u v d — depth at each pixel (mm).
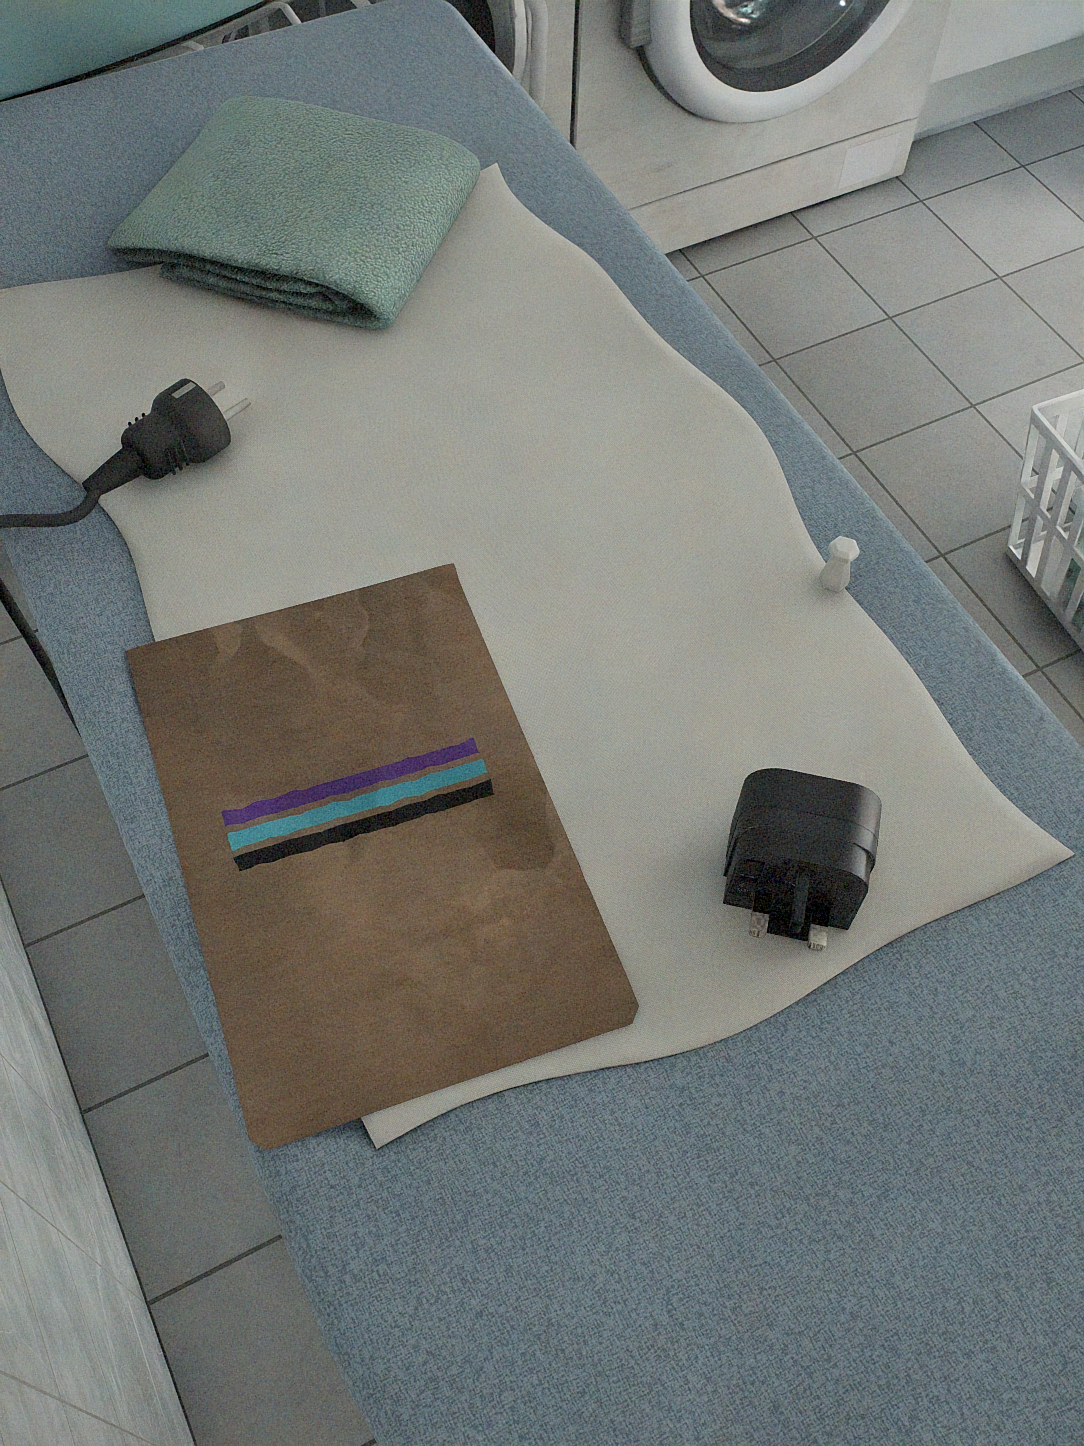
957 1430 446
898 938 539
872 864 516
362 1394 451
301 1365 1257
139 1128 1370
